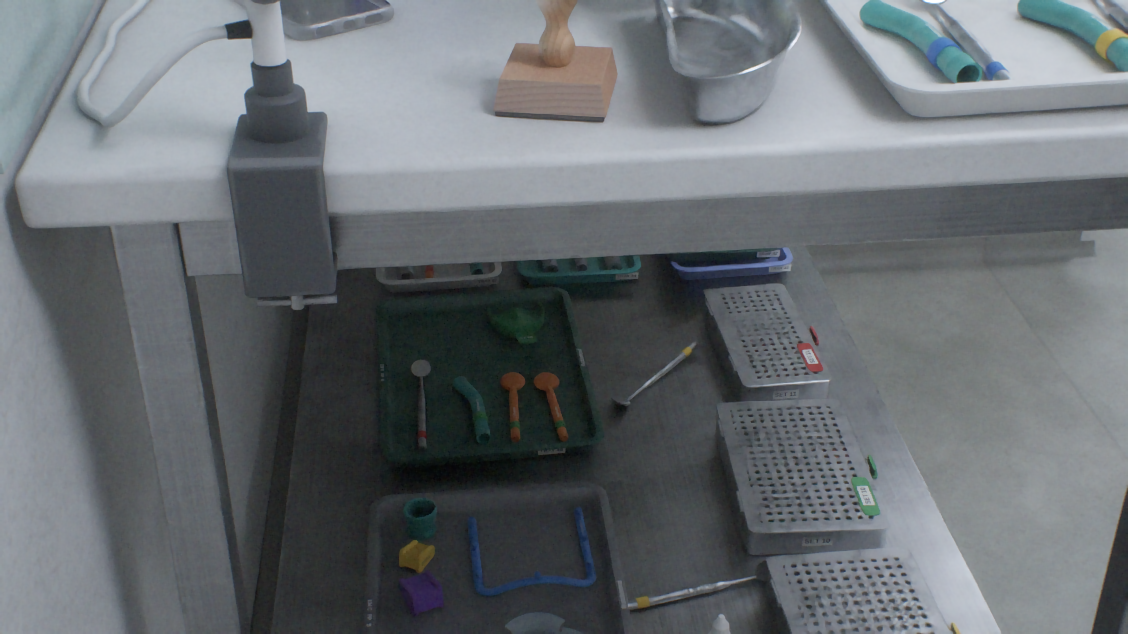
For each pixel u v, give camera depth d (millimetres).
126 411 991
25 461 762
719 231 829
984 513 1874
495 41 902
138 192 745
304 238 755
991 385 2124
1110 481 1933
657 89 836
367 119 799
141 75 851
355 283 1868
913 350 2205
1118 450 1991
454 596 1358
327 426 1598
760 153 769
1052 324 2268
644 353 1724
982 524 1856
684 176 771
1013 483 1928
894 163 780
